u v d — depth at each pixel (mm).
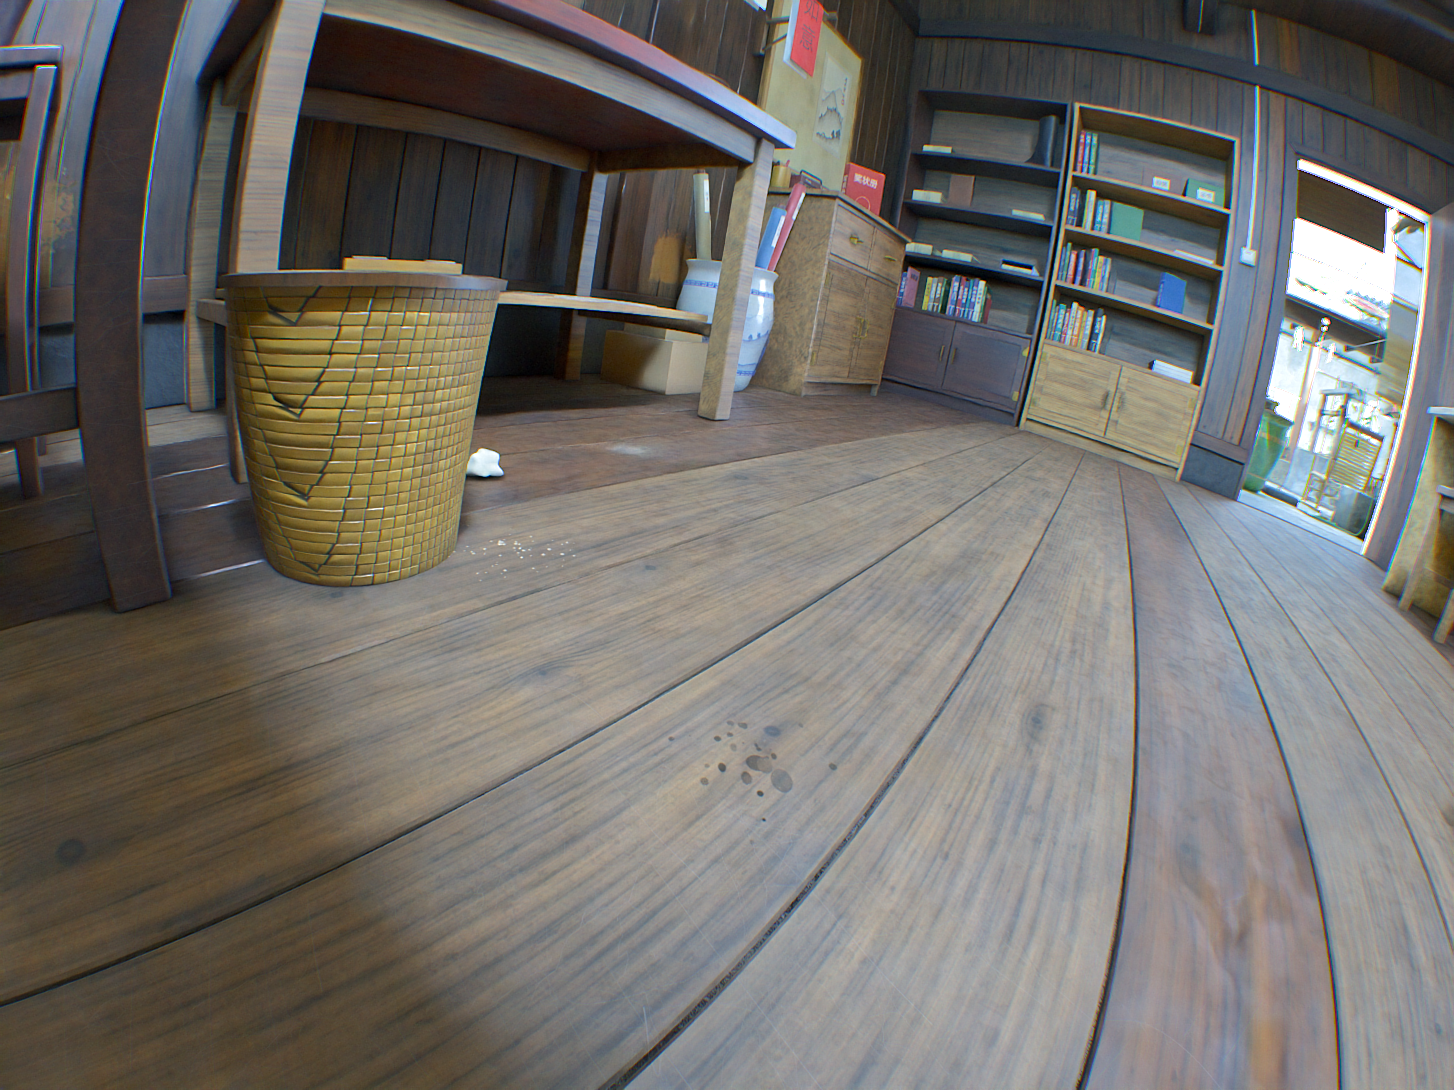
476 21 641
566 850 288
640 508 803
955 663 536
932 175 3081
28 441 466
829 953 247
